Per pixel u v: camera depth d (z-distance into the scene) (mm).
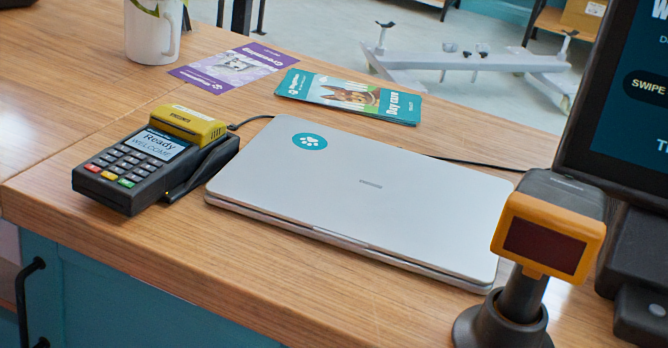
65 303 838
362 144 881
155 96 950
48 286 826
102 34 1107
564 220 474
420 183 820
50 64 983
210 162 772
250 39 1191
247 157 808
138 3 983
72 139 820
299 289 654
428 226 744
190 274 662
